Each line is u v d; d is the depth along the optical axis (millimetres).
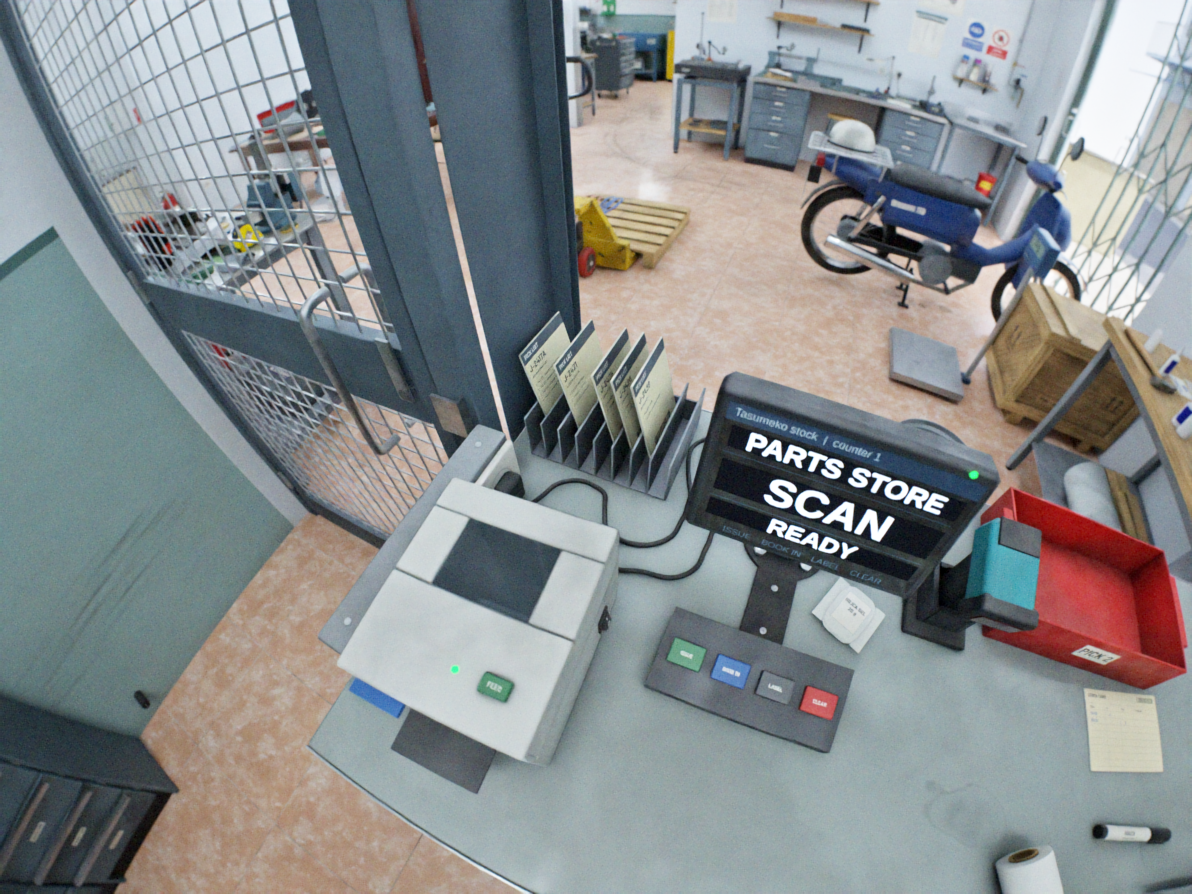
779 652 436
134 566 1029
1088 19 1657
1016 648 435
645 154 4220
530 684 316
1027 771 346
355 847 965
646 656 472
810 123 3948
